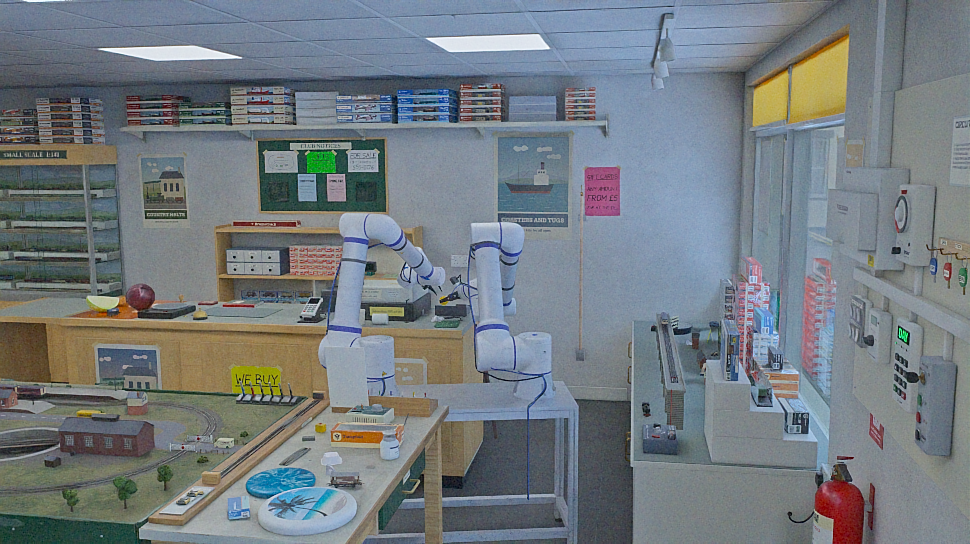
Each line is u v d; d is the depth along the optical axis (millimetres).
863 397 2650
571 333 6252
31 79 6040
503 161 6168
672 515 3329
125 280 6856
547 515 4262
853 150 2886
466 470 4614
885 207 2258
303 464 2713
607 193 6064
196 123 6236
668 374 3943
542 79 6039
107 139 6715
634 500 3411
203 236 6679
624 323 6171
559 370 6306
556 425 4111
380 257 6426
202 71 5542
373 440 2854
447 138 6221
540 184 6142
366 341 3752
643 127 5958
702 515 3307
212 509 2370
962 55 1941
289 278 6328
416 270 4249
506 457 5088
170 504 2353
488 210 6239
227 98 6487
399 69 5525
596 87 5978
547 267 6217
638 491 3340
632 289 6126
